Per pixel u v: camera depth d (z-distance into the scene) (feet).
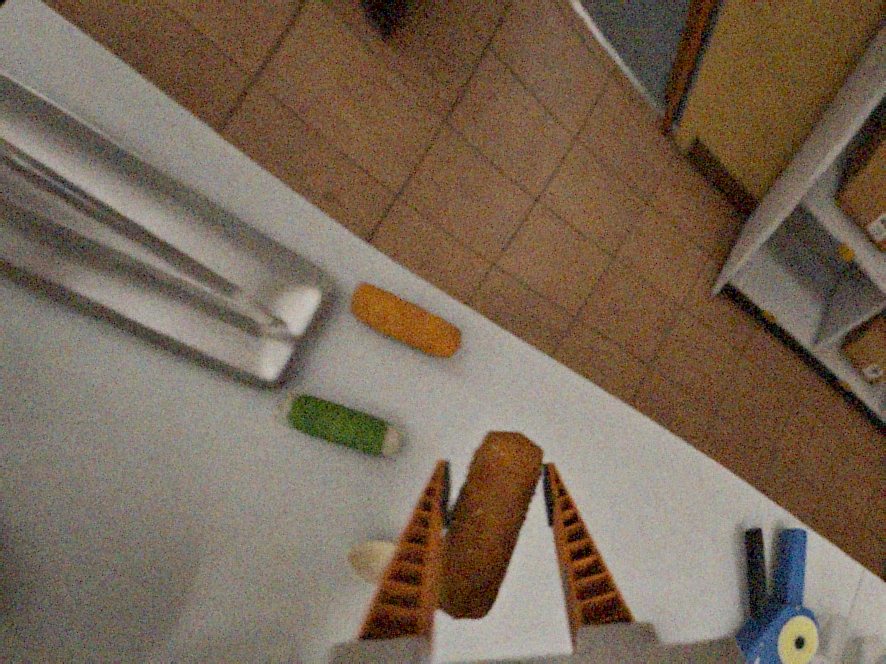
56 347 0.937
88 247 0.951
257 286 1.055
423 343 1.162
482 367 1.304
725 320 5.151
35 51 0.943
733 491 1.694
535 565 1.387
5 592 0.911
